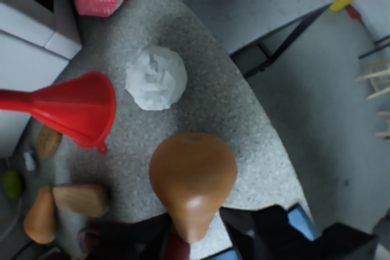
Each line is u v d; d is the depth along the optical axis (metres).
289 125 0.985
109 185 0.160
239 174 0.145
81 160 0.163
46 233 0.134
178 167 0.086
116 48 0.154
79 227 0.171
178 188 0.083
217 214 0.148
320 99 0.948
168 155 0.091
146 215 0.156
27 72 0.103
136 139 0.154
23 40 0.072
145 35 0.150
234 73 0.142
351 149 0.920
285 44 0.590
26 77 0.106
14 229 0.146
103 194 0.137
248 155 0.143
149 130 0.152
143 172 0.154
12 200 0.179
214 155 0.091
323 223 0.960
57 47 0.114
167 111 0.150
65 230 0.176
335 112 0.934
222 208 0.117
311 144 0.968
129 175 0.156
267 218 0.061
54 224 0.158
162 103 0.122
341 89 0.917
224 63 0.143
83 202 0.128
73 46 0.131
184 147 0.093
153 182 0.093
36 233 0.119
